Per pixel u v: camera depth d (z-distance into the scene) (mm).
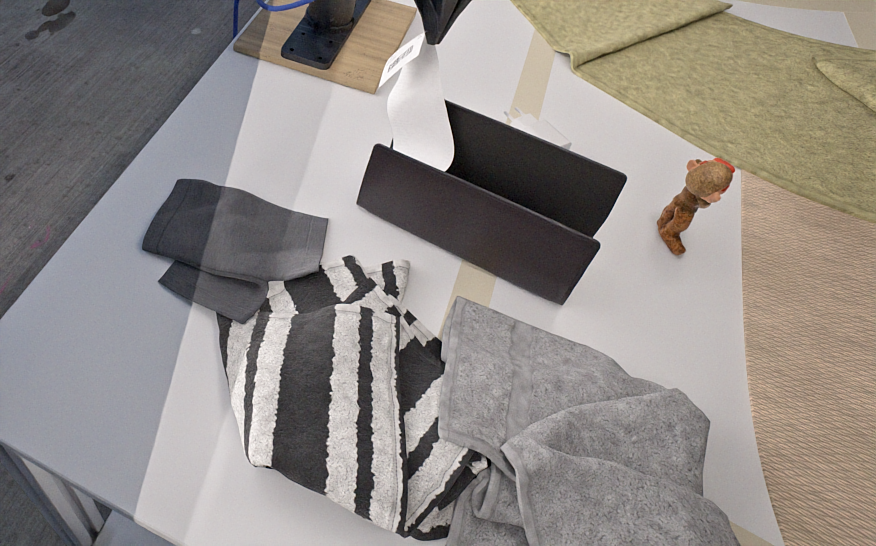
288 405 495
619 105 822
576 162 590
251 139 764
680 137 782
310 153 750
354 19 891
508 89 838
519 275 612
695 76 863
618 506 455
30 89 1940
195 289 611
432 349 575
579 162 588
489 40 912
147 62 2043
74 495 772
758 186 723
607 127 792
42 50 2074
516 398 512
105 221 674
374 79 826
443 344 560
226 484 498
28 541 1100
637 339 589
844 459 527
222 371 563
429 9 587
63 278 625
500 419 496
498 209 582
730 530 458
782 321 603
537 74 861
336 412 490
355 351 531
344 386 505
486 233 606
